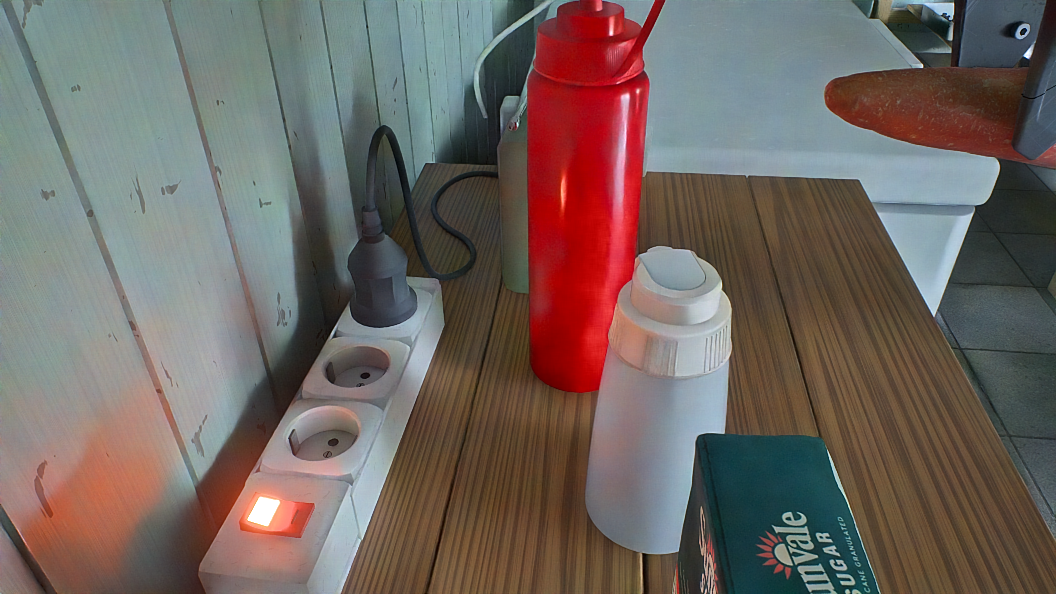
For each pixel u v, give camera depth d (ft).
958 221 2.779
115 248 1.045
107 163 1.019
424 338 1.656
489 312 1.890
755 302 1.915
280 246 1.579
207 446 1.325
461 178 2.475
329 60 1.812
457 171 2.538
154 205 1.130
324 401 1.430
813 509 0.673
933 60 12.003
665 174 2.507
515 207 1.762
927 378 1.677
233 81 1.345
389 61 2.284
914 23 12.125
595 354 1.578
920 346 1.767
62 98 0.928
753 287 1.969
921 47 12.296
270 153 1.509
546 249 1.457
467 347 1.779
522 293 1.956
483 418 1.587
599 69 1.244
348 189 1.982
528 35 5.954
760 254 2.100
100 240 1.022
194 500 1.289
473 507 1.398
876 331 1.815
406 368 1.531
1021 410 5.592
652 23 1.134
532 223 1.466
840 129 2.878
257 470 1.315
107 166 1.019
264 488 1.260
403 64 2.440
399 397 1.497
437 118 2.956
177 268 1.201
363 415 1.399
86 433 1.004
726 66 3.473
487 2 3.968
